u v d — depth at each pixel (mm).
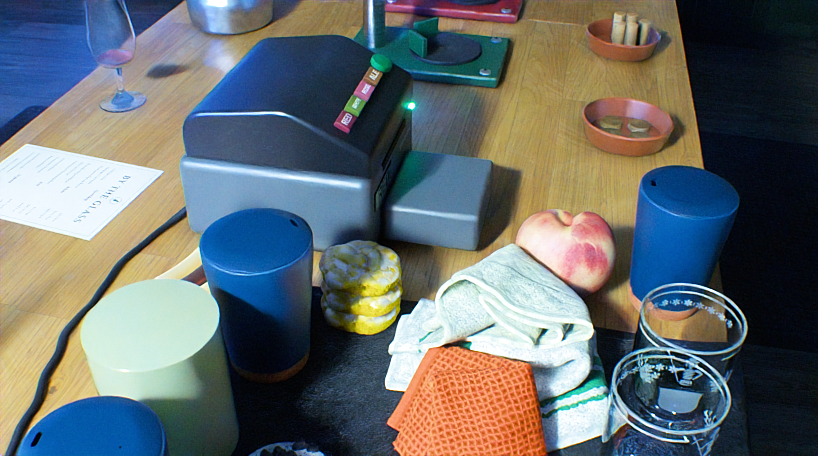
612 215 904
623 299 785
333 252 737
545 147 1027
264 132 759
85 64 3512
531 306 673
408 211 821
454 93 1149
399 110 854
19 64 3515
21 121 3043
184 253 834
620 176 973
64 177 951
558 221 760
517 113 1102
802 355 2075
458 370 623
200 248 622
